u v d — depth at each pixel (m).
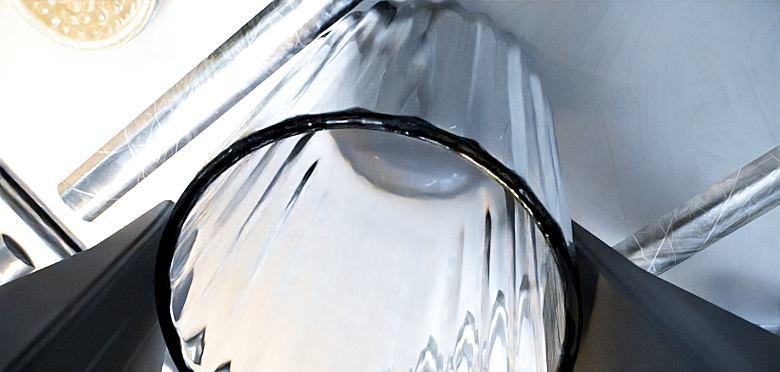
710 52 0.207
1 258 0.254
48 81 0.233
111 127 0.236
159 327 0.139
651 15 0.205
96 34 0.208
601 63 0.211
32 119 0.238
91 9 0.206
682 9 0.204
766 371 0.095
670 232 0.223
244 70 0.221
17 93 0.236
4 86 0.235
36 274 0.111
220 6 0.218
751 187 0.215
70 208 0.244
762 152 0.214
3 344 0.091
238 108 0.229
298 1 0.213
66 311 0.101
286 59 0.221
